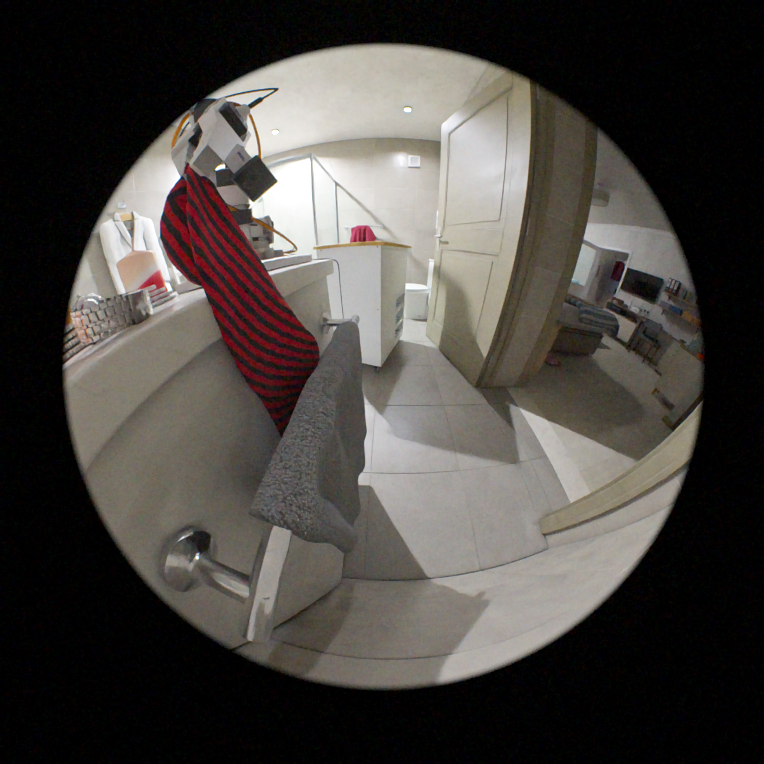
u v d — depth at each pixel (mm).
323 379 167
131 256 103
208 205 68
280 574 55
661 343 1404
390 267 1085
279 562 59
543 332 959
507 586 199
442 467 790
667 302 1161
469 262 1067
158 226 684
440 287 1503
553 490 598
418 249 2340
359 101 763
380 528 572
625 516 183
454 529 551
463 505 630
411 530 563
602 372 1407
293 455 103
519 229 633
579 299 1603
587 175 362
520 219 606
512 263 742
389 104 813
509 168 529
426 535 543
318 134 1211
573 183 419
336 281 1082
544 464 722
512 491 645
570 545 304
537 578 181
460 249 1118
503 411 1063
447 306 1455
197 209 61
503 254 779
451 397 1188
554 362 1494
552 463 716
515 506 585
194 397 81
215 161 54
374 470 786
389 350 1483
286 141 1212
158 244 724
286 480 89
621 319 2178
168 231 60
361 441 269
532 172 452
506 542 471
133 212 416
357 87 589
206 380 91
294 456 103
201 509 69
